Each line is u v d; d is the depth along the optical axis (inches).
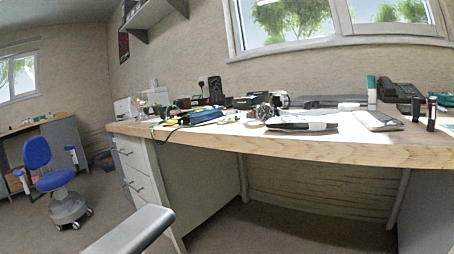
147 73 72.93
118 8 83.41
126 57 84.10
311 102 22.63
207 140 15.28
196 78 55.18
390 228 25.67
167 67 63.08
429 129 6.99
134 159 31.58
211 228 41.46
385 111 14.40
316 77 34.17
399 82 23.46
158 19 59.34
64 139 70.45
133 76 82.32
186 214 35.04
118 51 90.36
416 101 8.55
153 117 34.79
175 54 58.78
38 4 41.48
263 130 13.50
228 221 43.59
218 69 49.17
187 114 20.32
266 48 42.17
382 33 24.32
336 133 10.26
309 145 10.06
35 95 66.30
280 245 32.86
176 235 31.03
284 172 44.21
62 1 52.56
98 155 99.32
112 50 96.83
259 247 33.40
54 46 72.31
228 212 47.42
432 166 5.35
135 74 80.50
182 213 34.22
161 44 62.57
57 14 60.63
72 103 88.47
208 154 39.86
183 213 34.42
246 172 49.49
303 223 38.05
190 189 35.95
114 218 45.43
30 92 64.71
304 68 35.24
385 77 22.08
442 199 9.26
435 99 6.27
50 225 35.78
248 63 43.13
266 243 34.22
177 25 55.01
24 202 44.50
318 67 33.34
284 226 38.52
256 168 49.36
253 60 42.09
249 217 44.16
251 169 50.52
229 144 13.88
